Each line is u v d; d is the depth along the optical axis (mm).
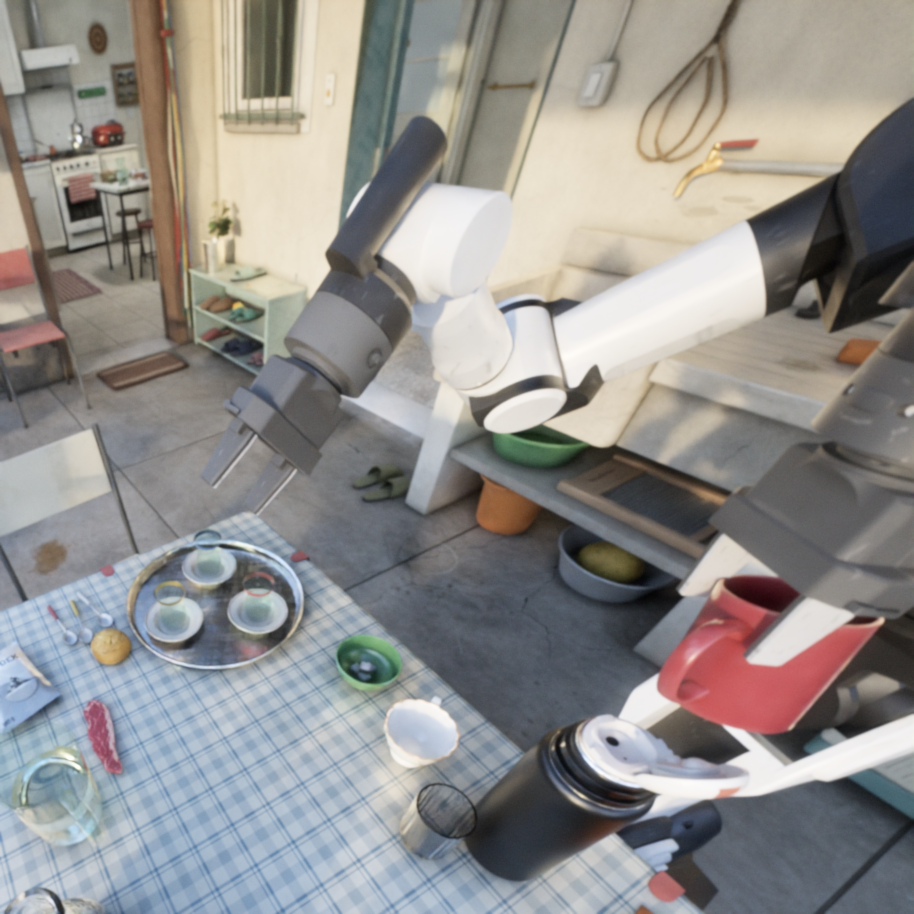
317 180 2584
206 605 952
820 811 1270
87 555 2261
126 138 6305
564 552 1796
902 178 362
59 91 5734
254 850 650
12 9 5201
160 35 2702
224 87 2835
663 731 665
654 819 686
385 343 405
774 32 1222
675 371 1228
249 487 2495
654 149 1480
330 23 2191
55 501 1360
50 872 657
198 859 650
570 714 1515
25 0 5203
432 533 2128
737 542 340
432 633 1773
